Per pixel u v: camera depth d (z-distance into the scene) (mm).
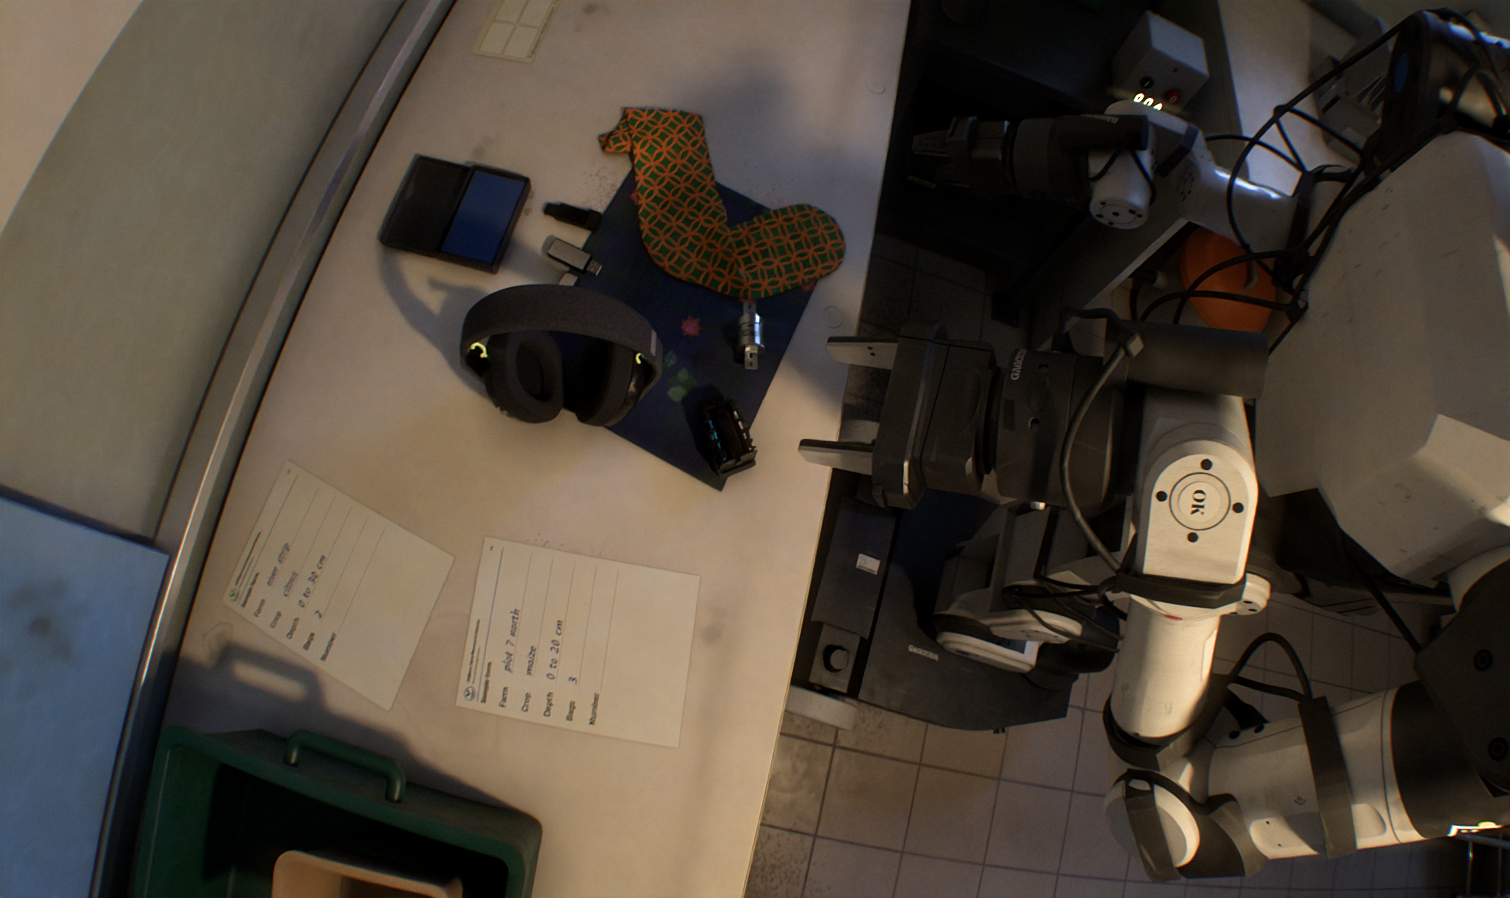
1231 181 561
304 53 573
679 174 774
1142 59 1064
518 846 484
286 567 609
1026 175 742
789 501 694
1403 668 1738
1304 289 642
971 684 1395
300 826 544
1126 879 1478
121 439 463
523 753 598
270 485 627
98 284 405
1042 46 1170
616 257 738
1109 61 1191
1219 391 350
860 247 783
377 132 753
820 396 728
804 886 1402
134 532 496
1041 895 1448
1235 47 1099
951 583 1278
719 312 736
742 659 648
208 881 481
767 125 814
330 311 683
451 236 708
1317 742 347
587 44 817
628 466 683
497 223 719
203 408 552
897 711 1400
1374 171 383
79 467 420
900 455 436
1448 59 349
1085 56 1183
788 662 652
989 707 1386
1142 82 1101
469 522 647
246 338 575
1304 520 439
